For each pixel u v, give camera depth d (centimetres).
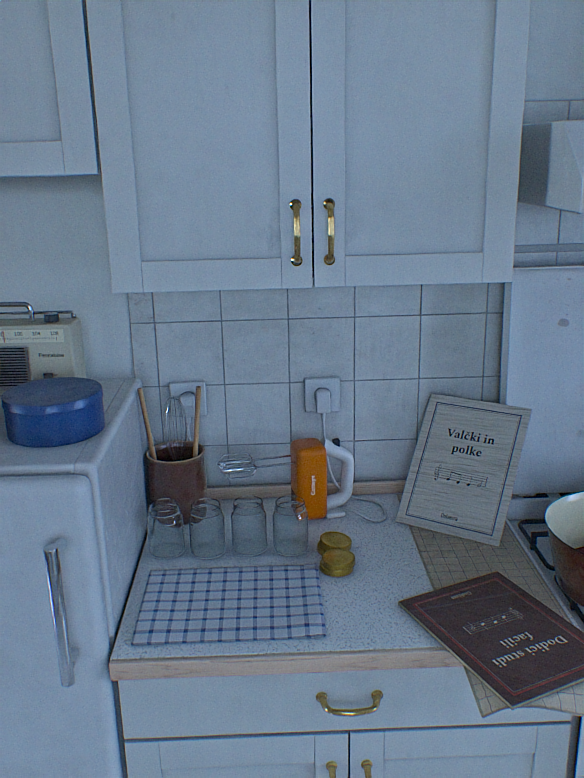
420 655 125.0
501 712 132.8
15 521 116.7
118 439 140.3
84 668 124.9
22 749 129.3
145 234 132.7
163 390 174.7
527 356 169.7
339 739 133.4
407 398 177.1
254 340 171.8
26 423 127.8
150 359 172.4
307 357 173.4
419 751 134.8
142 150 128.5
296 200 130.5
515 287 165.8
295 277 134.9
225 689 129.6
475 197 132.5
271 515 172.4
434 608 134.9
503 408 167.1
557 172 127.8
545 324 168.1
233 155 129.2
